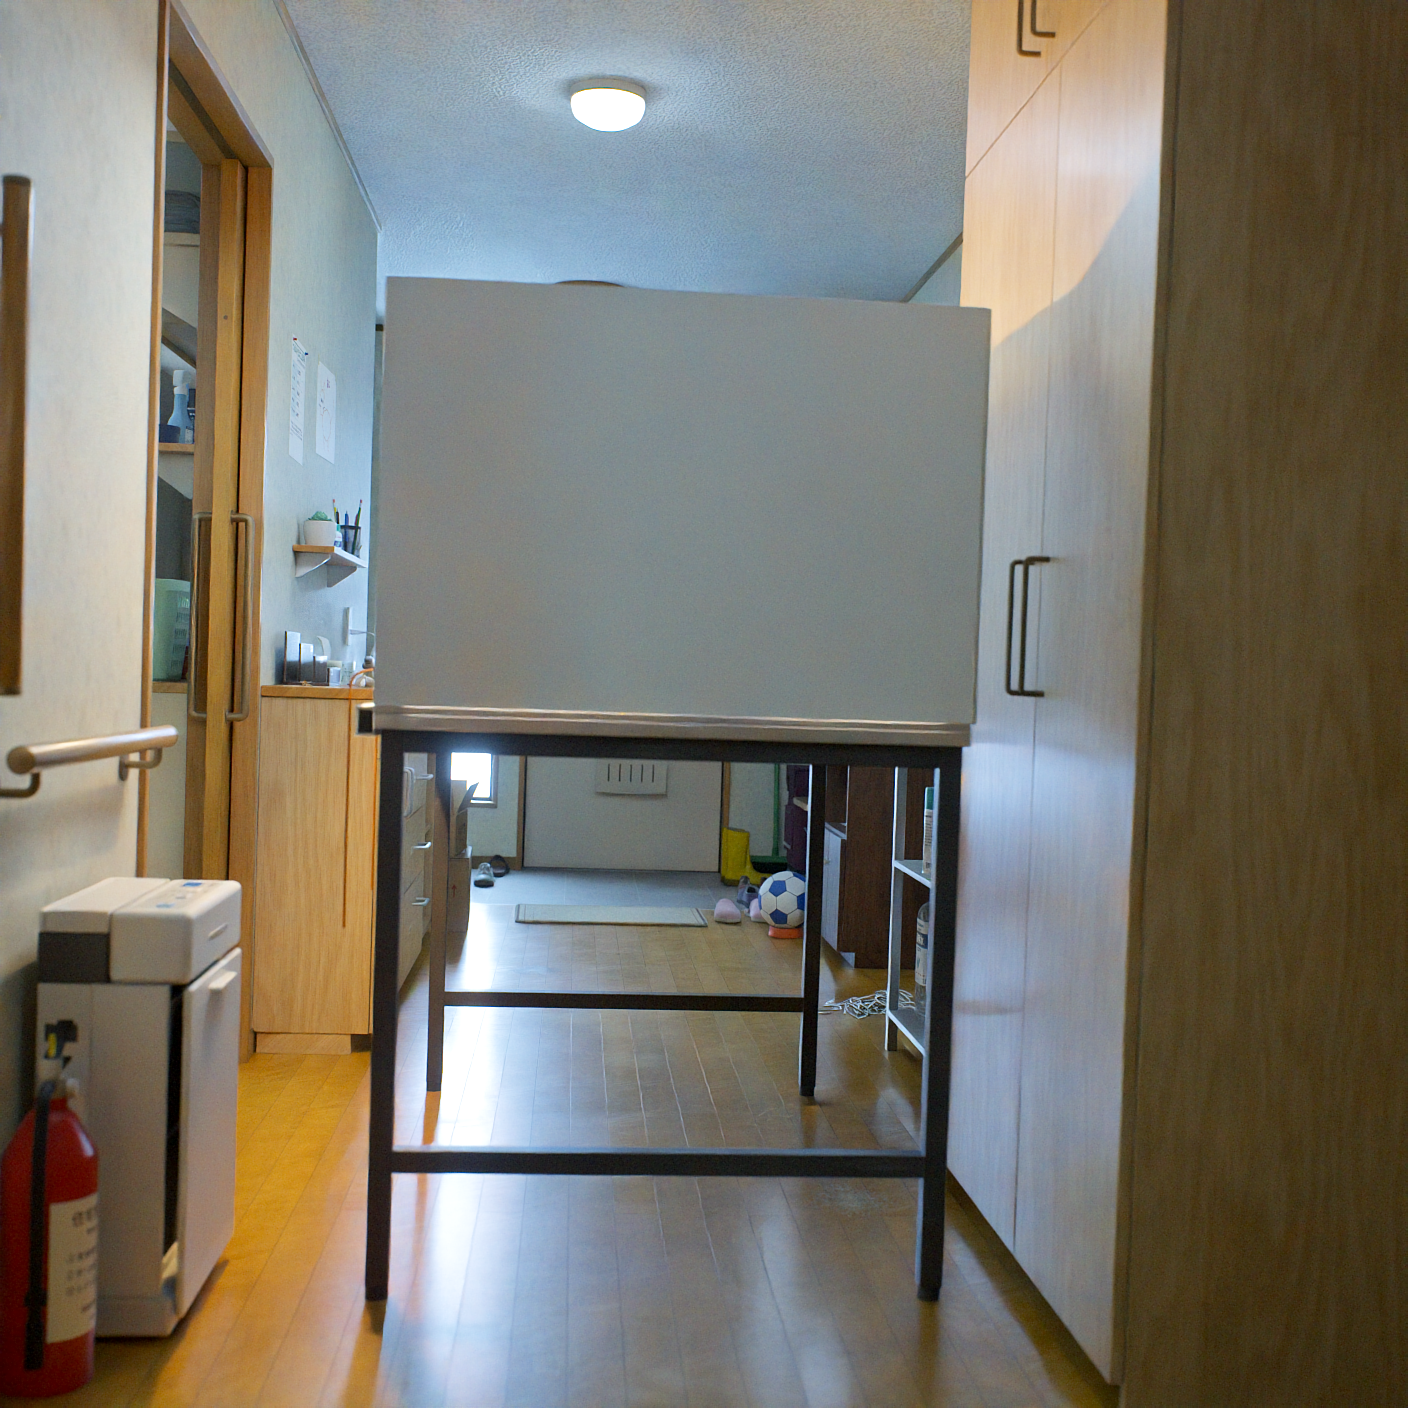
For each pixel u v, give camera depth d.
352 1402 2.155
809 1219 2.943
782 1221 2.927
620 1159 2.525
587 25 4.039
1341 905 2.187
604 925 6.233
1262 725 2.172
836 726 2.527
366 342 5.733
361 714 2.517
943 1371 2.315
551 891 7.126
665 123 4.742
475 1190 3.040
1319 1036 2.189
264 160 3.820
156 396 2.895
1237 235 2.151
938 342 2.513
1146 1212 2.179
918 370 2.512
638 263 6.386
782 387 2.495
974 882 2.997
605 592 2.482
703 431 2.487
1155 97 2.167
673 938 5.986
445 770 3.712
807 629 2.509
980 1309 2.549
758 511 2.498
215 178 3.867
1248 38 2.144
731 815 7.900
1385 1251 2.204
